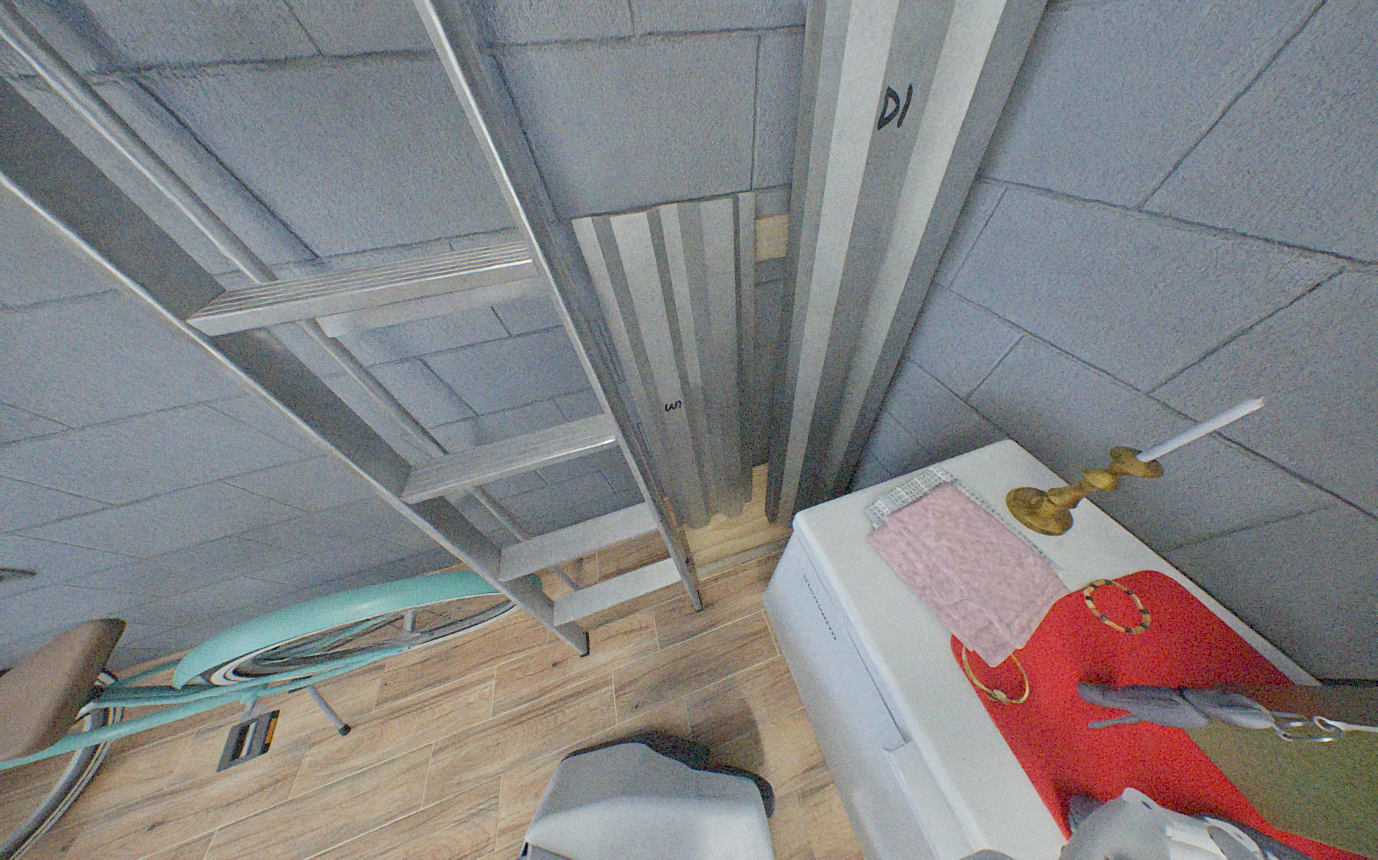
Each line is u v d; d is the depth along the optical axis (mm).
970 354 715
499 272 376
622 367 777
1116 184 449
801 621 699
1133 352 479
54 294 446
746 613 1162
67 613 883
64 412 548
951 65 445
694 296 700
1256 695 313
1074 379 553
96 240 280
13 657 944
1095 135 455
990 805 313
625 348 746
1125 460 380
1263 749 285
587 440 575
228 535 858
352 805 903
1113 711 348
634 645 1117
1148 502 509
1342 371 339
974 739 343
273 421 671
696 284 675
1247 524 424
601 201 565
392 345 634
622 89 471
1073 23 445
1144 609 402
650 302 645
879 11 374
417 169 466
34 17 311
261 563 978
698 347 800
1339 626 382
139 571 854
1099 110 445
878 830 591
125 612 951
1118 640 389
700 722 975
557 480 1140
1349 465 350
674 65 470
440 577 755
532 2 392
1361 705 257
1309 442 368
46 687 492
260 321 340
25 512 650
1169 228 417
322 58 376
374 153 442
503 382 775
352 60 383
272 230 466
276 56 366
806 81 443
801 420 884
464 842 847
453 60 278
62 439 576
